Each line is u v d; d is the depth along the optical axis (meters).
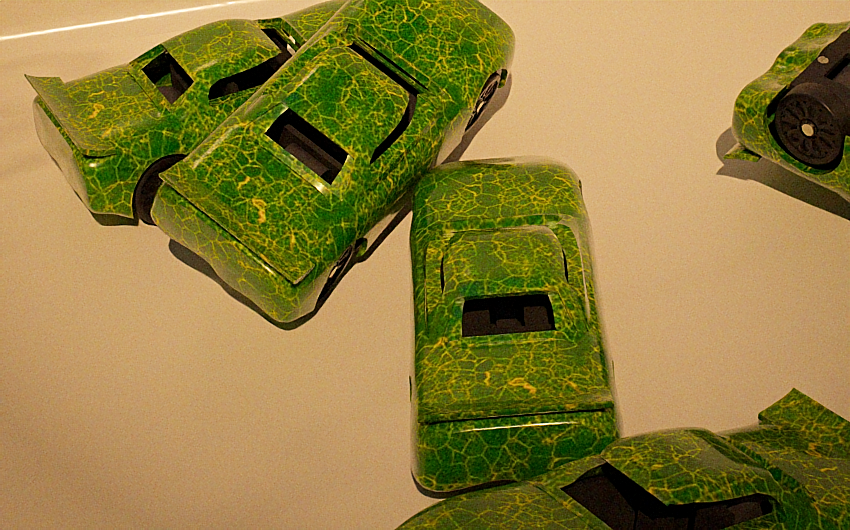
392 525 0.354
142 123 0.425
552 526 0.302
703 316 0.394
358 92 0.406
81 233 0.430
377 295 0.406
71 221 0.434
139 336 0.401
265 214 0.391
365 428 0.375
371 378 0.386
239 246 0.386
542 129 0.450
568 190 0.400
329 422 0.377
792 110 0.405
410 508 0.357
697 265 0.407
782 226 0.415
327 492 0.362
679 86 0.460
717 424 0.369
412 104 0.422
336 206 0.396
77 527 0.360
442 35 0.429
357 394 0.383
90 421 0.382
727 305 0.396
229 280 0.394
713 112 0.450
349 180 0.398
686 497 0.305
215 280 0.414
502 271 0.367
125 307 0.409
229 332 0.400
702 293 0.400
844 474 0.327
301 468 0.368
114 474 0.370
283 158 0.398
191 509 0.361
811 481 0.323
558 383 0.349
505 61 0.434
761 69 0.463
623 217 0.421
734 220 0.418
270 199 0.393
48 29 0.494
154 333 0.402
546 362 0.354
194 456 0.372
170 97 0.437
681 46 0.473
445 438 0.343
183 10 0.498
